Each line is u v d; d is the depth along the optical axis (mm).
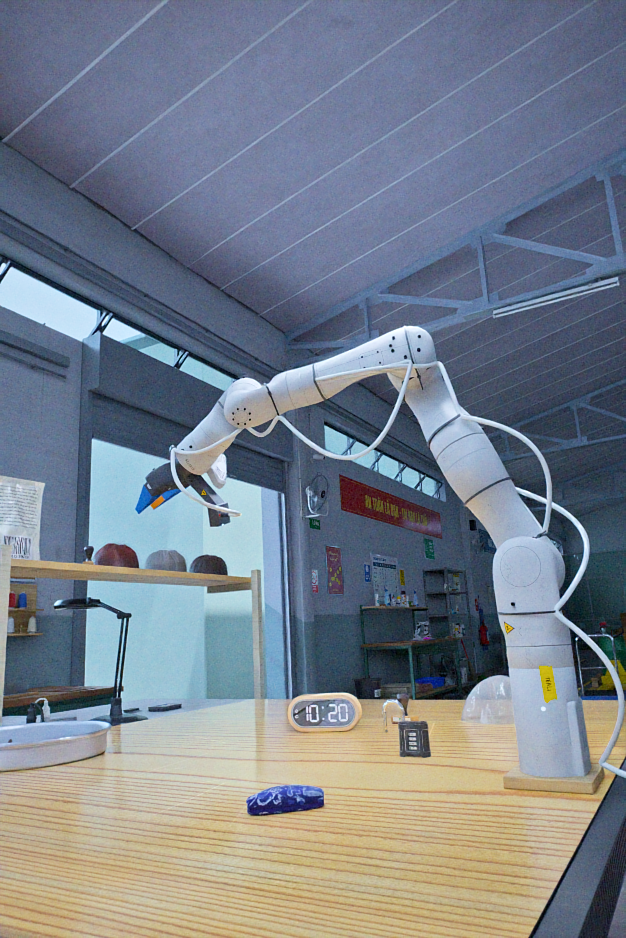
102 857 713
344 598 8628
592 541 25172
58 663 4650
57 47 4405
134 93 4844
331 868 645
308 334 8500
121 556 2191
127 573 2128
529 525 1051
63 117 4882
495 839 707
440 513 12683
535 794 881
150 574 2218
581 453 17091
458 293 8465
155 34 4485
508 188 6823
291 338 8345
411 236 7165
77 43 4414
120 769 1199
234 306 7406
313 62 4964
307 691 7245
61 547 4829
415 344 1138
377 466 10643
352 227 6796
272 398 1193
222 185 5858
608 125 6339
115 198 5698
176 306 6479
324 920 530
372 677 8983
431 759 1147
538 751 917
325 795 933
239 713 1969
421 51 5105
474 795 892
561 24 5186
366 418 10226
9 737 1500
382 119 5615
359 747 1299
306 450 8355
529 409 13092
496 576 995
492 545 15741
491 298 7142
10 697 3638
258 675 2622
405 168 6210
